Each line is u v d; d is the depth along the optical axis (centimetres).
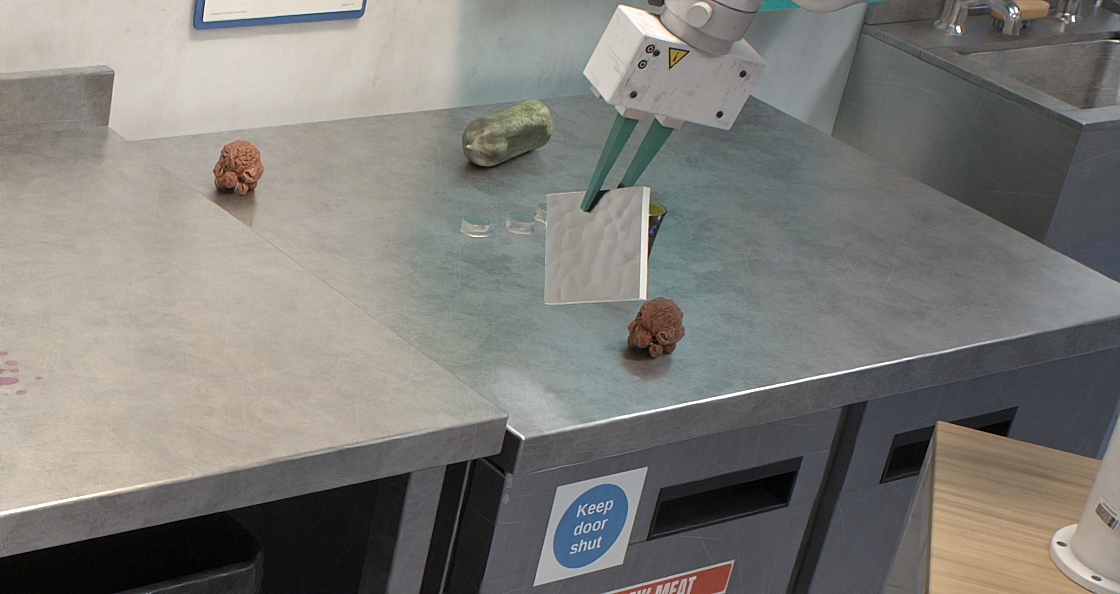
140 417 184.4
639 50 194.3
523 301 221.9
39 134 234.7
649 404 205.9
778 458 221.1
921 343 226.5
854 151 274.0
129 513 175.4
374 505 216.3
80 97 235.8
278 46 253.8
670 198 251.7
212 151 244.8
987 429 243.4
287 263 215.1
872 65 306.1
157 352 195.0
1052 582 193.2
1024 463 212.4
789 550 230.0
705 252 239.4
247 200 234.3
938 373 226.8
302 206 235.0
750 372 214.9
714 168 262.1
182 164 240.4
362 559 219.5
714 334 221.4
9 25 233.4
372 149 252.0
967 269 245.7
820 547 233.5
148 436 181.8
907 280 240.5
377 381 196.0
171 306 203.3
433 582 210.8
